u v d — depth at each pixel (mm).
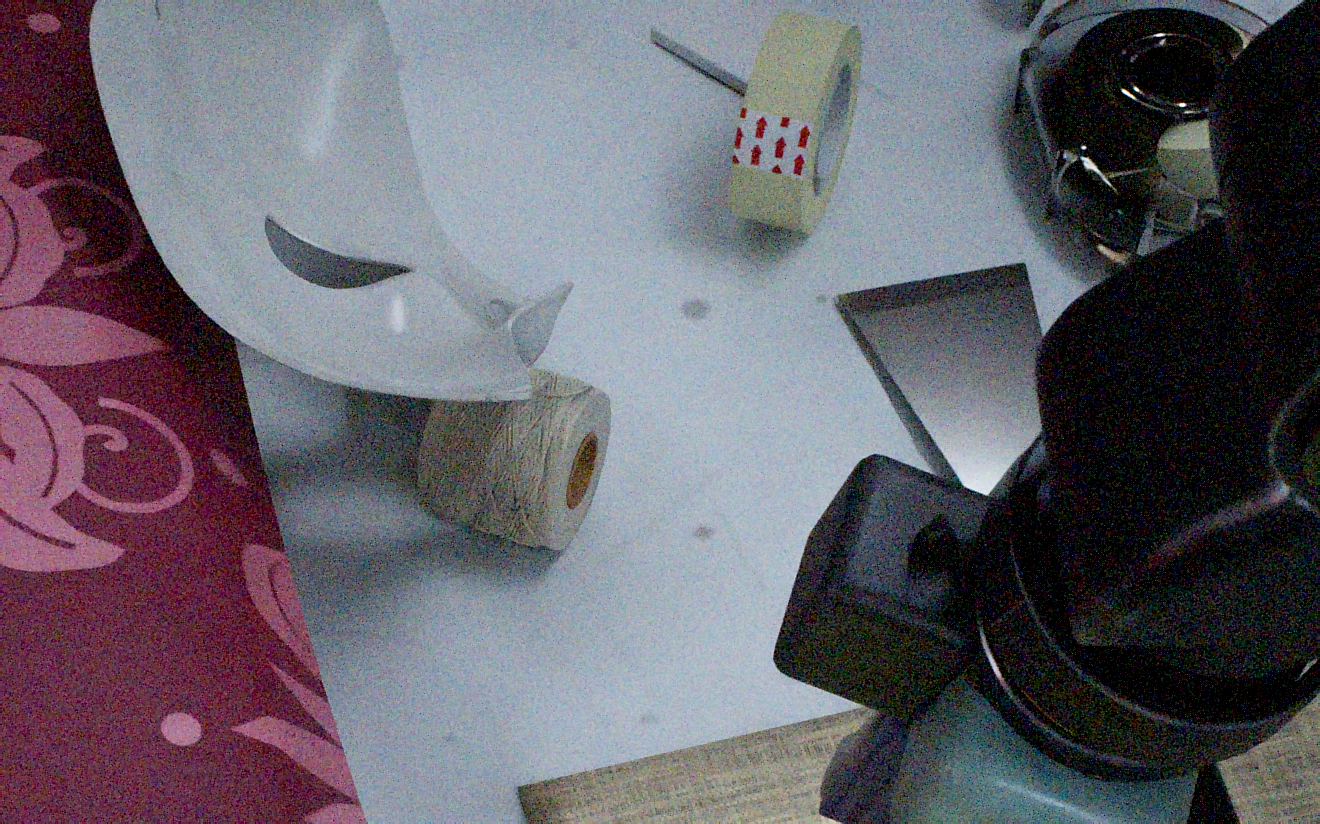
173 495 705
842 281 833
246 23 815
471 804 745
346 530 795
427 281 779
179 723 668
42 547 687
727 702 757
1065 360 362
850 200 850
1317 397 304
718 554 783
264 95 817
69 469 701
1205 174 830
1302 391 303
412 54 894
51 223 744
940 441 791
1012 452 787
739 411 809
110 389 718
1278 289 307
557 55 890
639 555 784
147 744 664
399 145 841
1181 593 346
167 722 668
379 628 777
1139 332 350
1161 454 345
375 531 794
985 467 784
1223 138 320
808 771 742
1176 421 344
